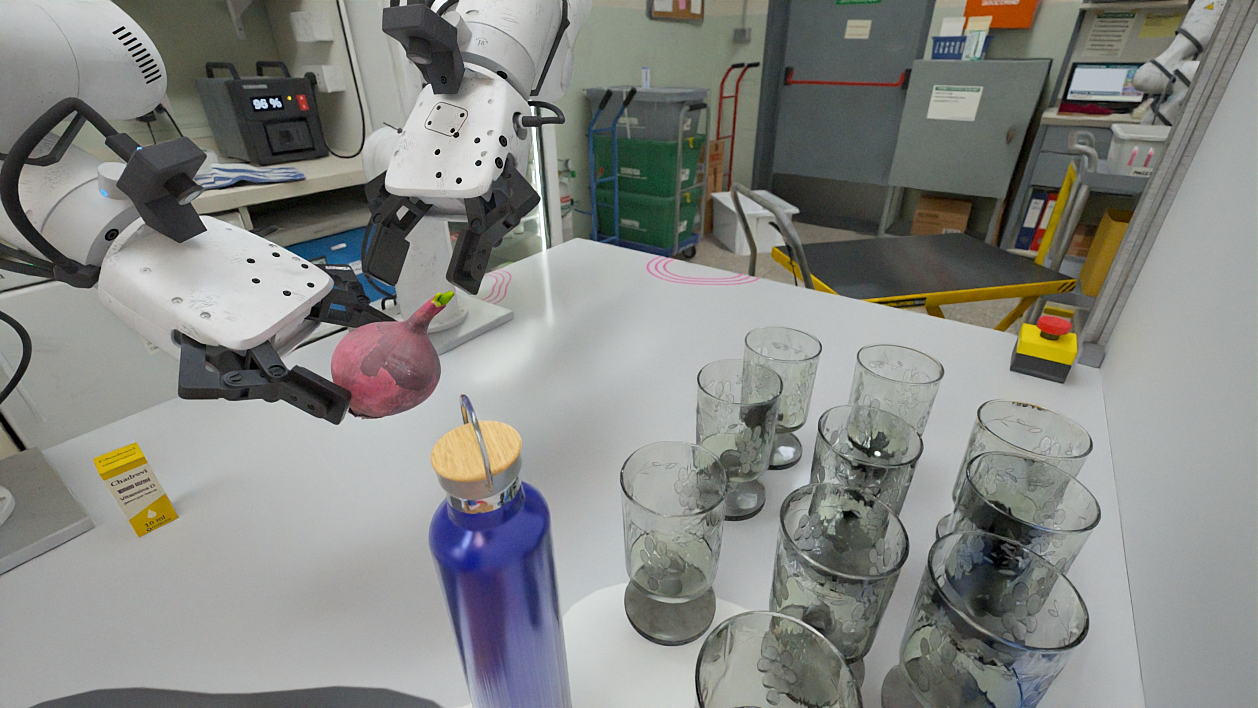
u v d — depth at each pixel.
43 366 1.164
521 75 0.434
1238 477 0.377
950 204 3.373
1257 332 0.413
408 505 0.582
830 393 0.767
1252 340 0.416
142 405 1.325
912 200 3.733
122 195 0.342
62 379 1.194
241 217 1.408
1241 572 0.341
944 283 1.485
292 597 0.485
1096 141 2.602
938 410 0.730
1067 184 2.418
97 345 1.226
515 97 0.420
